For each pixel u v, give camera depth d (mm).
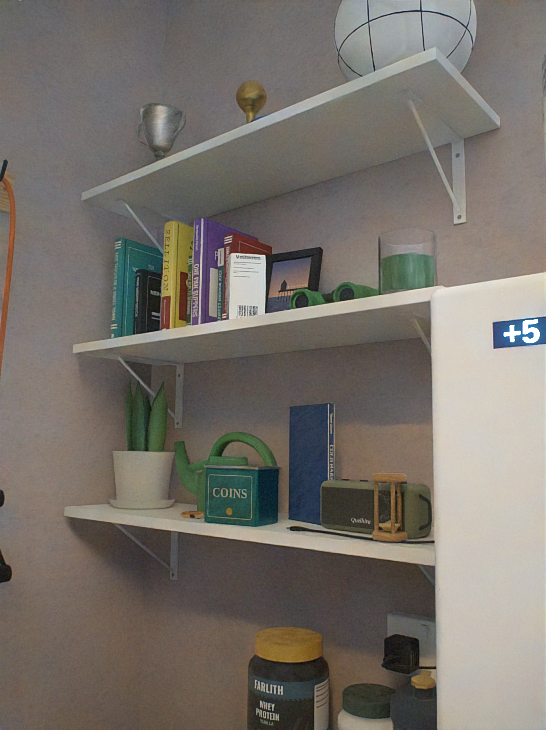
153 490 1233
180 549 1358
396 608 1029
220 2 1470
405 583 1024
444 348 504
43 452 1256
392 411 1073
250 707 990
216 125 1432
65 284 1322
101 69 1431
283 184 1234
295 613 1153
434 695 784
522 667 441
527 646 440
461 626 471
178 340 1116
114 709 1337
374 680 1039
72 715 1262
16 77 1268
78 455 1316
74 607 1283
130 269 1353
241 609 1234
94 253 1383
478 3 1052
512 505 457
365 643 1057
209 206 1351
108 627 1341
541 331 457
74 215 1350
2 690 1157
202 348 1201
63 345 1308
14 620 1185
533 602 441
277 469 1031
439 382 504
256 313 1045
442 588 484
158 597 1385
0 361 1139
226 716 1228
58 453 1281
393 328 979
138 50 1520
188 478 1196
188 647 1312
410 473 1039
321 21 1267
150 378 1477
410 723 761
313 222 1224
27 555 1215
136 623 1397
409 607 1015
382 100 931
